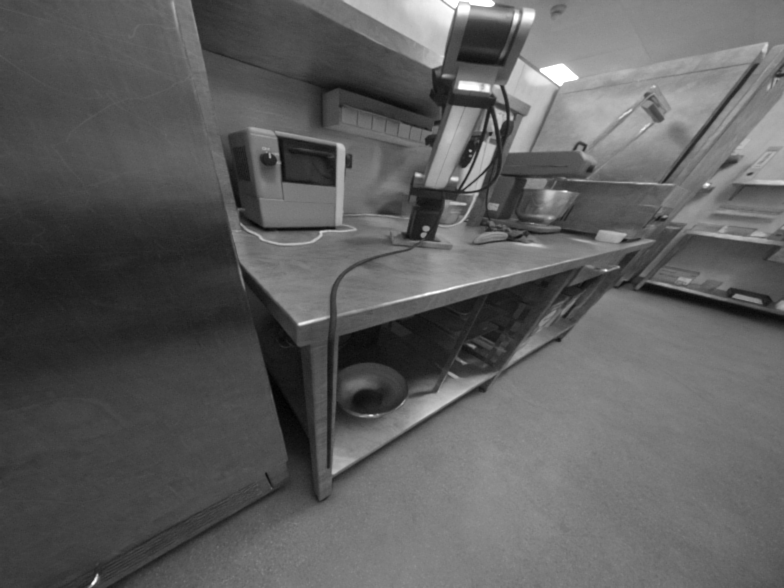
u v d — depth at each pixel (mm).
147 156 174
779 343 2002
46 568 356
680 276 2712
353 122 783
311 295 294
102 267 196
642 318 2211
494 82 338
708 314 2456
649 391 1320
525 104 816
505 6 308
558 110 1405
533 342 1319
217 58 622
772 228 2404
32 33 127
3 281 171
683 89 1074
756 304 2351
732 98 1019
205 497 479
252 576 585
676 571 664
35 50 130
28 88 135
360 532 677
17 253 167
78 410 250
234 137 535
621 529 739
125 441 303
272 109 738
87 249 185
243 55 615
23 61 130
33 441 244
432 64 582
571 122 1379
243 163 542
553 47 2259
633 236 1022
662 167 1183
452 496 778
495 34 304
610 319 2128
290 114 768
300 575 594
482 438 974
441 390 940
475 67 330
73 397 240
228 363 320
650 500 821
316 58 593
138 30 143
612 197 1034
